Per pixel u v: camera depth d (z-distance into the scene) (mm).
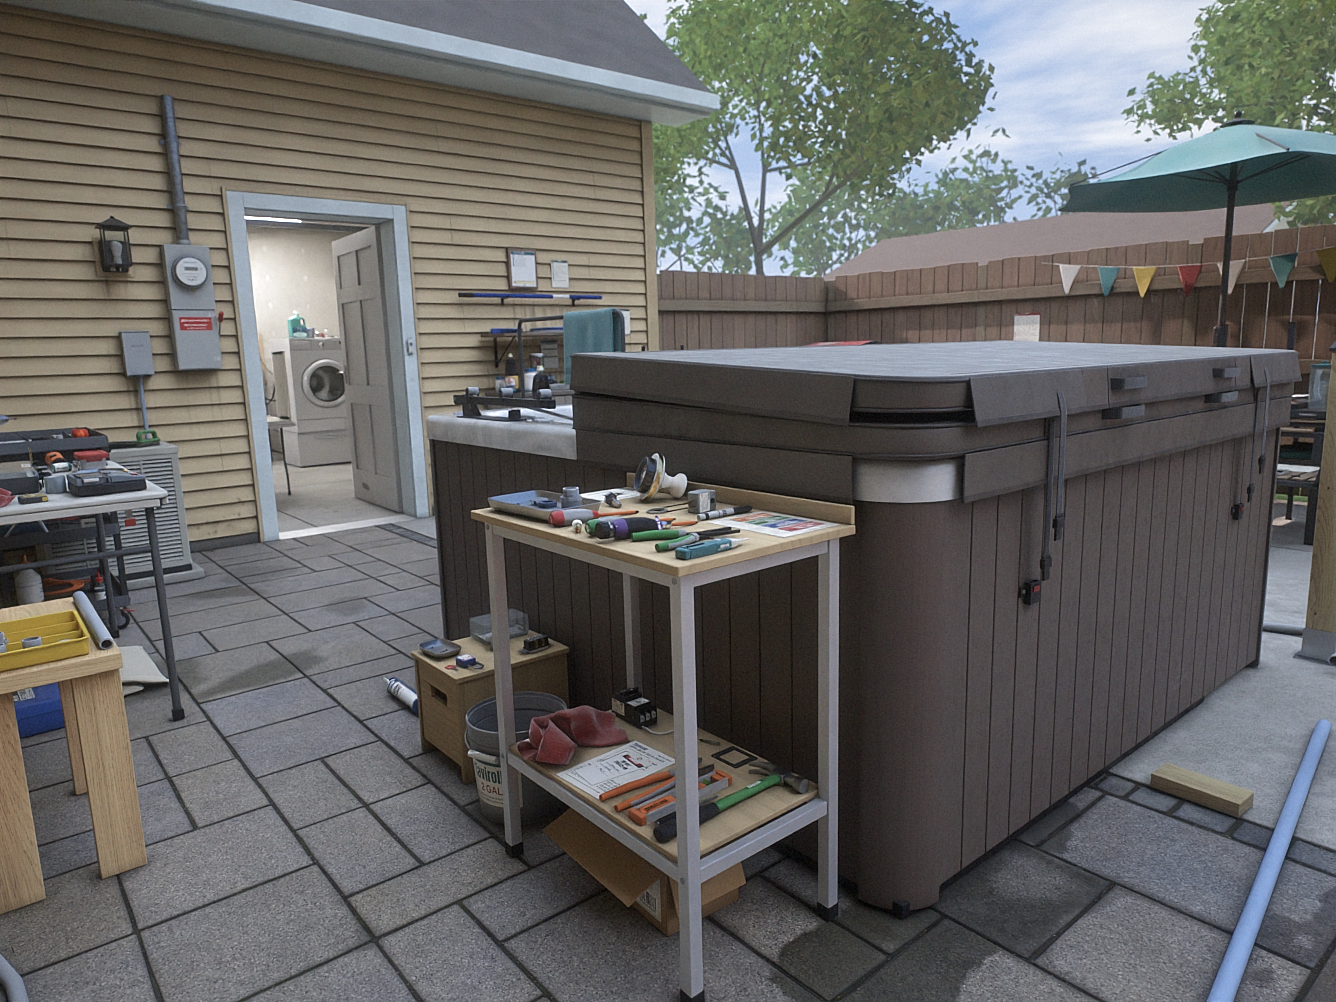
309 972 1613
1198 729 2500
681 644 1376
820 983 1548
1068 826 2024
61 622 2027
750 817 1597
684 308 7459
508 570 2759
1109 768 2276
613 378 2120
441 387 6109
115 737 1905
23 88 4466
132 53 4741
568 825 1866
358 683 3036
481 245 6178
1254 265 5816
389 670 3155
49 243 4610
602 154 6745
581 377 2225
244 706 2865
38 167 4543
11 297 4525
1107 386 1893
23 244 4539
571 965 1611
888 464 1579
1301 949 1599
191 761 2481
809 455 1672
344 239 6502
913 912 1733
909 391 1523
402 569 4652
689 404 1904
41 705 2685
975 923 1696
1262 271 5752
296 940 1702
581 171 6653
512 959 1636
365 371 6501
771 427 1747
